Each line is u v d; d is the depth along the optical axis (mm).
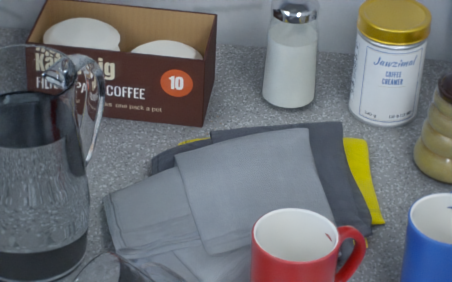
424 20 1480
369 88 1511
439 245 1220
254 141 1397
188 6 1674
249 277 1279
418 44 1479
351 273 1274
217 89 1585
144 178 1438
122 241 1313
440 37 1672
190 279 1279
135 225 1338
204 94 1498
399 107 1520
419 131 1530
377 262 1341
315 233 1257
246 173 1369
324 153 1427
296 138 1404
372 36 1473
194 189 1358
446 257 1225
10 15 1701
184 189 1361
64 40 1510
